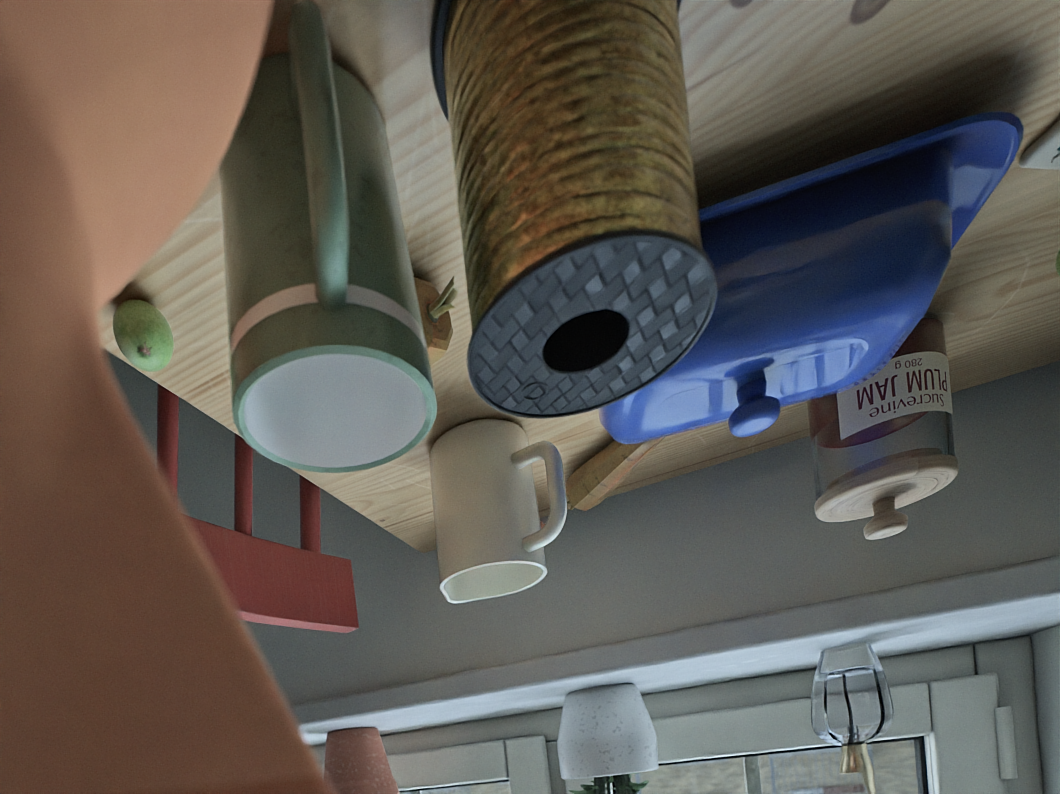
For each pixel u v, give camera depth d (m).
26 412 0.062
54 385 0.066
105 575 0.067
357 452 0.254
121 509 0.070
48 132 0.070
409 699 0.670
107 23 0.071
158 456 0.386
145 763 0.065
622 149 0.158
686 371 0.281
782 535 0.524
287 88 0.186
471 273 0.188
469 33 0.173
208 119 0.096
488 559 0.397
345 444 0.254
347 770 0.820
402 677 0.700
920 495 0.382
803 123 0.230
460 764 0.945
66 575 0.064
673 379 0.284
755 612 0.538
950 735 0.678
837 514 0.399
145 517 0.072
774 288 0.258
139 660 0.067
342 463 0.255
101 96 0.075
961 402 0.465
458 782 0.950
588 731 0.666
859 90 0.221
